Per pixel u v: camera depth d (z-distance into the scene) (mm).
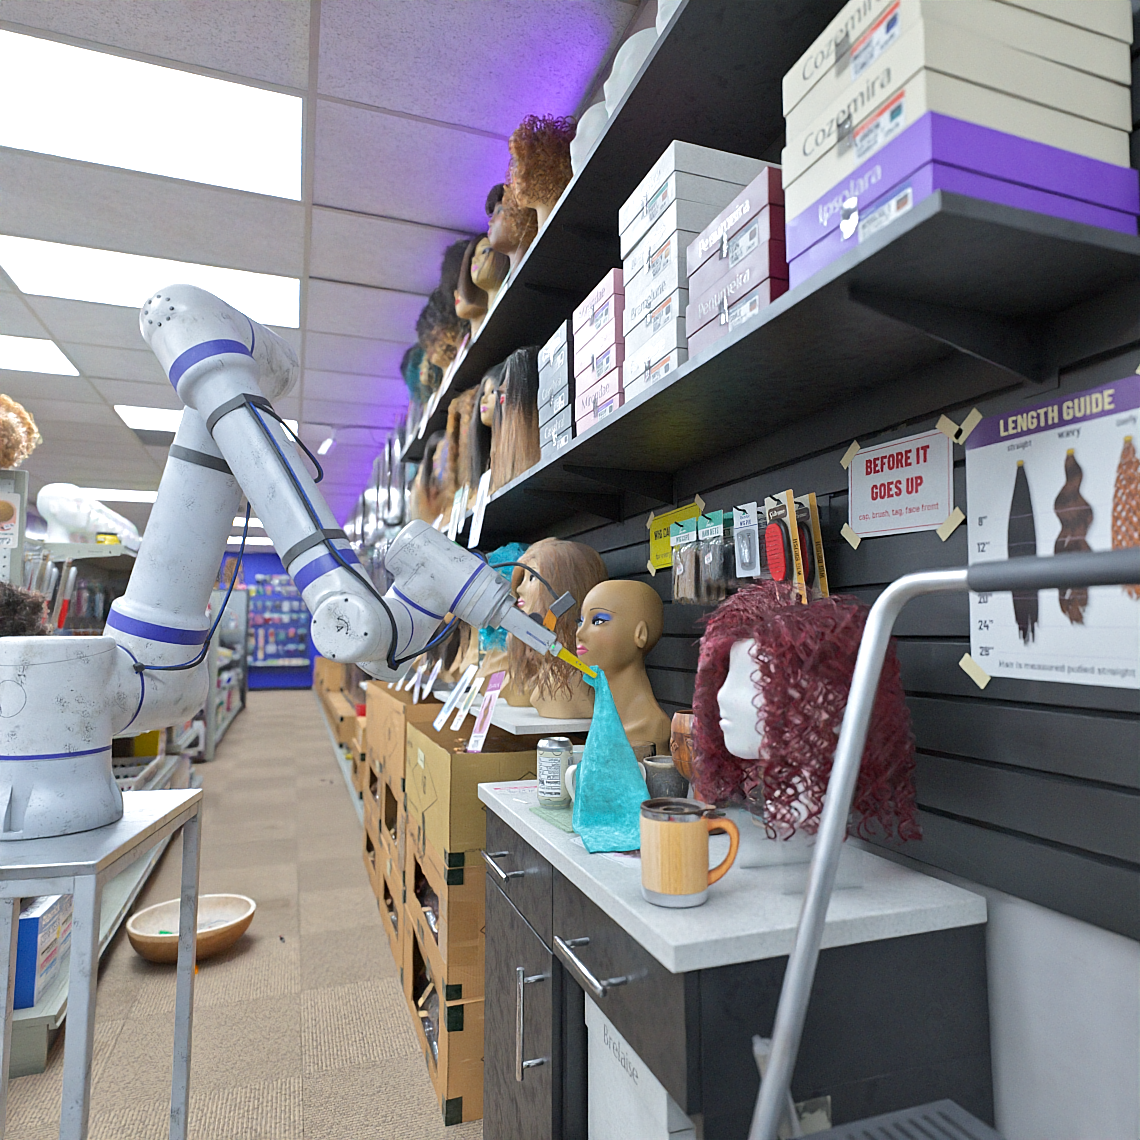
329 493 8620
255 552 15040
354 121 2331
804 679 942
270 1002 2463
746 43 1192
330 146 2453
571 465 1680
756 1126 728
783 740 937
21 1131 1846
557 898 1201
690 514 1682
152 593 1309
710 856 1119
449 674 3217
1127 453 804
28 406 5290
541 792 1396
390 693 3418
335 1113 1900
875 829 1132
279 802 5311
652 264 1245
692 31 1168
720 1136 814
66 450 6571
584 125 1715
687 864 910
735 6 1122
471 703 2198
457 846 1925
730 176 1197
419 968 2566
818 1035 863
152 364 4456
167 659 1318
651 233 1247
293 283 3408
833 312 876
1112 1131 825
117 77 2153
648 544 1881
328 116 2309
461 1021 1875
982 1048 937
